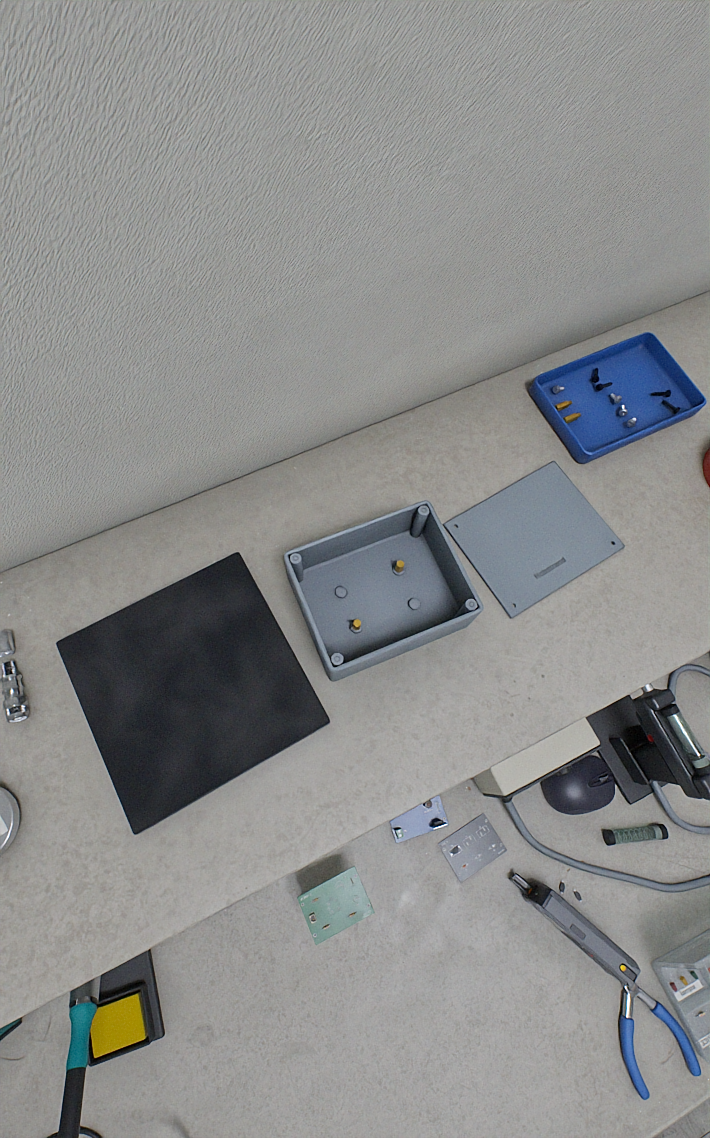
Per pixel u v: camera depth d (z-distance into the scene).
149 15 0.168
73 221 0.209
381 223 0.272
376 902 0.695
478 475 0.421
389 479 0.418
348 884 0.633
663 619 0.387
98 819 0.336
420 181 0.261
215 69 0.187
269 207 0.239
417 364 0.390
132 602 0.381
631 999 0.658
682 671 0.794
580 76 0.250
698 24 0.253
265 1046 0.643
